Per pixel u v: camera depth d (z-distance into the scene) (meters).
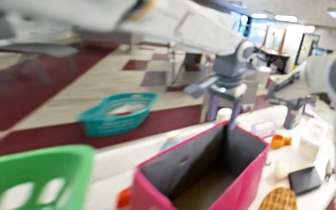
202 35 0.188
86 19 0.091
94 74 2.170
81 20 0.089
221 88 0.304
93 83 1.965
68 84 1.816
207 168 0.565
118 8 0.103
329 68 0.171
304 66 0.245
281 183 0.634
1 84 1.541
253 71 2.583
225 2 5.337
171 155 0.419
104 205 0.424
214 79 0.283
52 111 1.400
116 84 2.081
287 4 3.024
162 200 0.295
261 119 1.004
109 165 0.493
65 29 3.105
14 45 1.648
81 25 0.090
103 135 1.303
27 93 1.521
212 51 0.217
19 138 1.107
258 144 0.550
